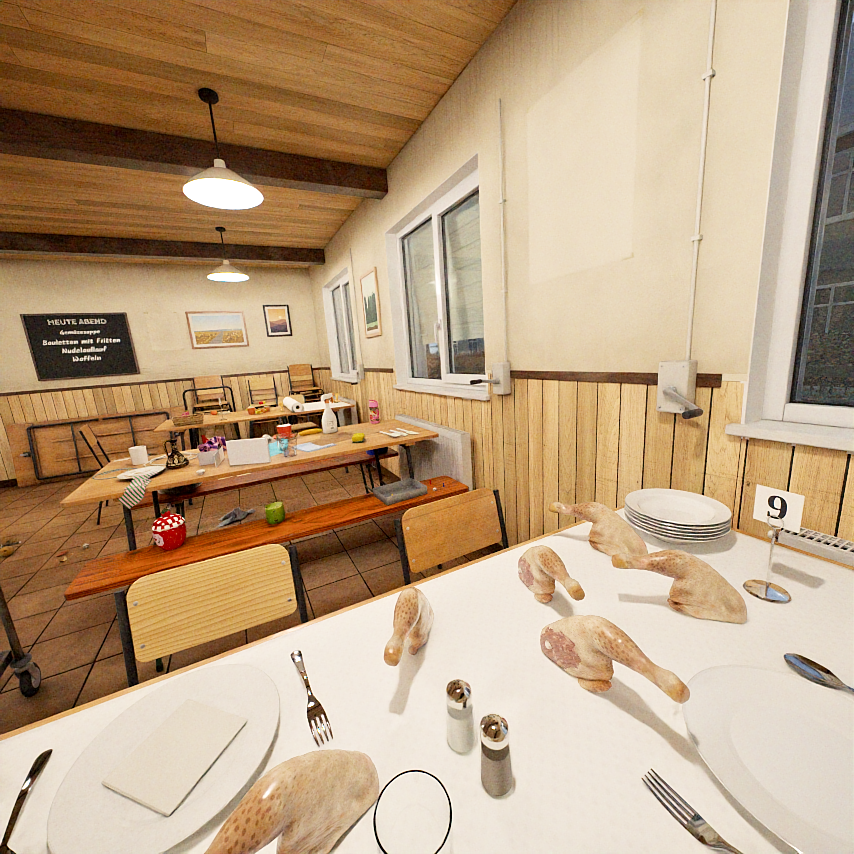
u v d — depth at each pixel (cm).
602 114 126.5
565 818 39.9
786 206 96.7
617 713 50.7
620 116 121.3
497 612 71.6
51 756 50.4
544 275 159.7
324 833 37.3
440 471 254.3
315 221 373.5
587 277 141.3
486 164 181.1
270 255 443.8
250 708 54.1
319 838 36.9
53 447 455.7
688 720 47.1
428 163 226.5
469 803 41.9
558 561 66.9
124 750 49.7
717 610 64.9
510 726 50.0
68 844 39.2
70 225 340.1
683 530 83.7
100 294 460.2
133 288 473.7
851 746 44.2
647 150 115.7
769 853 36.2
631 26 114.3
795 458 95.6
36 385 446.3
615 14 117.9
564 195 144.7
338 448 210.8
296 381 566.5
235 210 333.1
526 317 173.0
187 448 516.4
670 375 114.9
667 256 115.2
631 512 94.1
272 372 562.0
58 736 53.1
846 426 93.2
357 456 297.7
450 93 197.4
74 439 458.6
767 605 68.4
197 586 82.0
